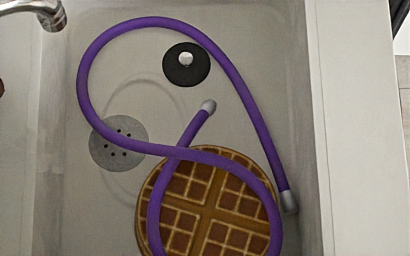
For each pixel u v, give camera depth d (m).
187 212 0.939
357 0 0.888
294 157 1.001
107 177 0.992
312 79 0.856
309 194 0.885
